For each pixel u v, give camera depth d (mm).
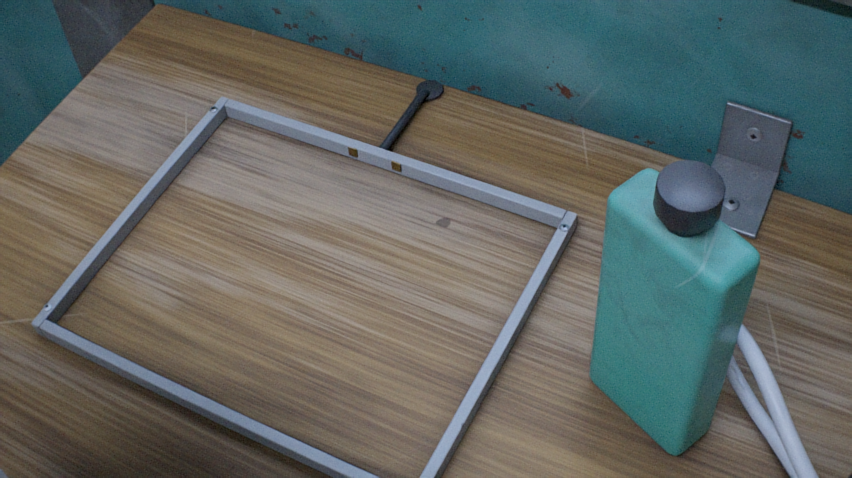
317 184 625
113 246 601
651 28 575
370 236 597
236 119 666
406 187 619
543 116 649
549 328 550
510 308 560
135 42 724
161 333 564
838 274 558
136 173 642
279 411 529
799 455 415
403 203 611
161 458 516
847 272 558
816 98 554
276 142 650
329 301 571
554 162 624
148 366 551
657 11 564
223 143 653
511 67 652
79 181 642
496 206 604
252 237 603
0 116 1104
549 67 637
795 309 546
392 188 619
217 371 547
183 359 553
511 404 523
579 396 523
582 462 500
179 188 632
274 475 506
